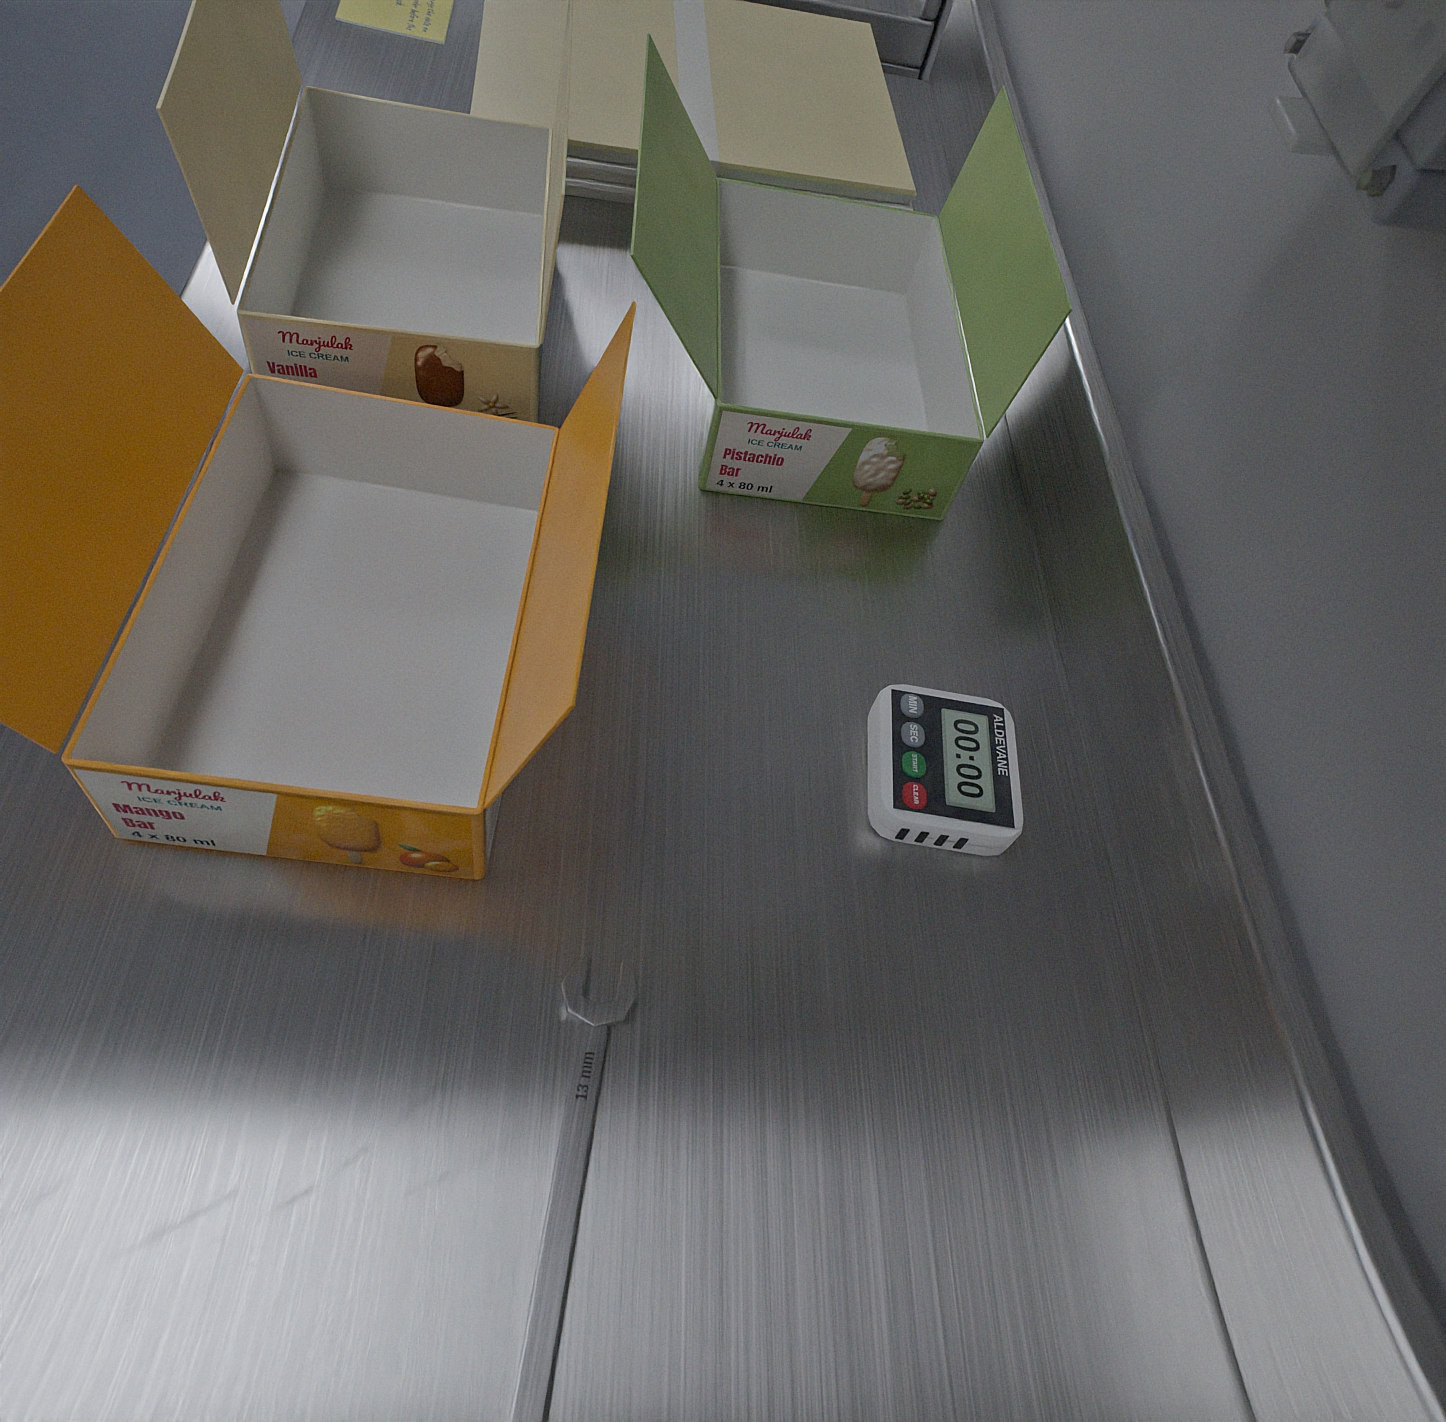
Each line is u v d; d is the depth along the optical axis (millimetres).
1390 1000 347
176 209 2019
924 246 670
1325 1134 340
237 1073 365
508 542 520
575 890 425
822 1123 391
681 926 425
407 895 412
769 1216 370
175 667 434
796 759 481
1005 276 547
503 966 403
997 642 544
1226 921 392
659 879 435
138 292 420
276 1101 363
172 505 418
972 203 606
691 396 610
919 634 538
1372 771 362
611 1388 334
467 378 532
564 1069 385
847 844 460
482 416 485
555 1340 334
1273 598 422
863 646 526
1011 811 461
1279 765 409
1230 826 402
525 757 342
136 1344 321
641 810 451
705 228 577
